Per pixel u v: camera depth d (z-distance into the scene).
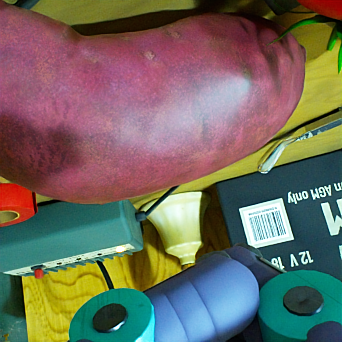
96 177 0.180
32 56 0.171
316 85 0.331
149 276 0.627
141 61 0.174
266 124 0.195
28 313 0.653
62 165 0.178
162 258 0.629
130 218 0.462
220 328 0.078
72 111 0.171
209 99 0.175
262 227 0.484
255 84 0.184
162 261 0.628
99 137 0.173
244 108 0.183
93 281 0.643
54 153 0.176
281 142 0.407
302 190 0.482
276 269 0.092
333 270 0.458
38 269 0.461
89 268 0.648
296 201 0.481
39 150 0.176
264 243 0.479
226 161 0.193
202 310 0.077
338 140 0.458
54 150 0.176
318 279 0.085
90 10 0.211
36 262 0.456
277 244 0.476
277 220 0.481
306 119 0.388
